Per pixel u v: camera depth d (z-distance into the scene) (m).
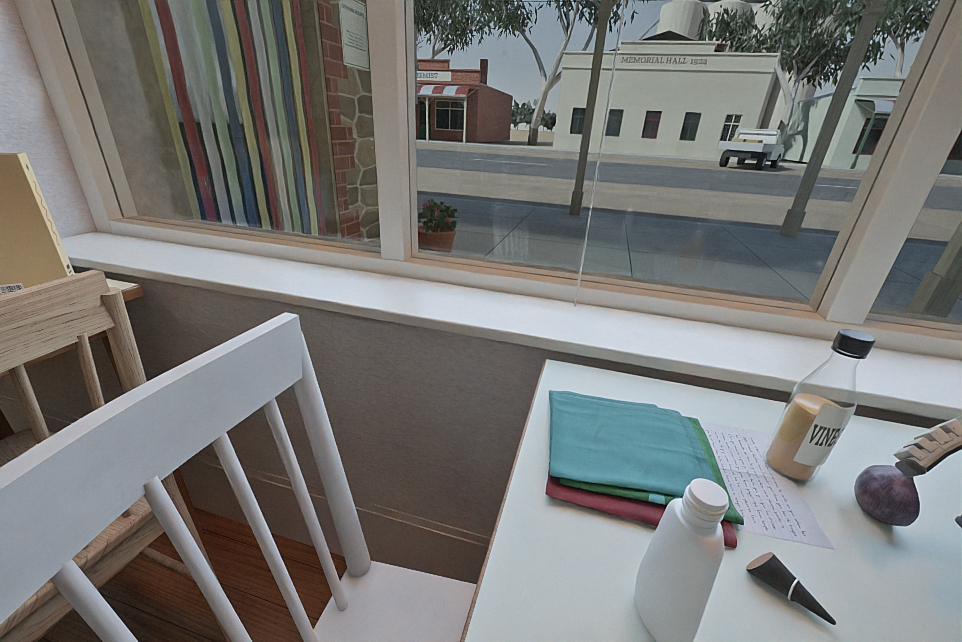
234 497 1.158
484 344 0.731
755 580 0.347
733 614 0.321
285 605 1.008
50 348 0.503
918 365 0.650
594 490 0.407
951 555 0.377
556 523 0.387
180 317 0.922
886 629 0.316
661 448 0.462
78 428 0.281
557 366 0.644
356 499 1.015
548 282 0.819
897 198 0.615
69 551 0.275
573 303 0.811
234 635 0.403
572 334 0.687
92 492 0.286
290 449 0.478
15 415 1.319
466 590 0.613
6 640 0.561
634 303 0.787
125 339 0.589
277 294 0.790
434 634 0.558
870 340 0.384
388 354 0.801
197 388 0.357
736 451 0.489
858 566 0.363
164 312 0.930
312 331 0.831
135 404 0.308
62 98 0.960
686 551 0.261
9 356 0.466
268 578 1.064
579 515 0.396
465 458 0.859
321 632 0.554
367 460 0.947
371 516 1.018
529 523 0.386
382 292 0.813
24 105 0.933
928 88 0.564
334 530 1.088
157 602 0.999
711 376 0.620
